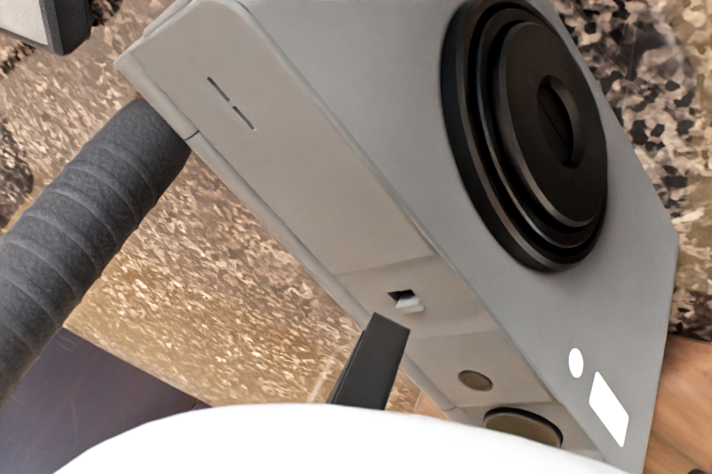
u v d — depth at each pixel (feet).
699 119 0.380
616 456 0.328
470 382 0.310
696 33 0.343
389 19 0.255
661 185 0.426
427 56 0.269
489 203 0.268
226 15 0.207
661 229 0.424
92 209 0.497
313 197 0.256
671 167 0.413
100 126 0.632
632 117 0.399
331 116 0.223
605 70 0.384
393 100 0.248
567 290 0.317
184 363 0.994
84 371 5.616
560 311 0.309
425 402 0.672
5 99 0.666
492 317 0.269
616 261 0.363
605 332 0.339
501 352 0.282
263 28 0.209
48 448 5.196
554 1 0.366
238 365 0.915
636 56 0.369
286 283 0.704
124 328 0.992
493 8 0.299
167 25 0.220
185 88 0.240
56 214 0.484
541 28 0.308
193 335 0.903
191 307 0.841
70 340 5.746
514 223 0.274
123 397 5.556
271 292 0.731
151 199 0.548
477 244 0.270
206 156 0.268
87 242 0.490
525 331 0.284
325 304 0.704
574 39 0.378
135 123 0.545
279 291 0.722
